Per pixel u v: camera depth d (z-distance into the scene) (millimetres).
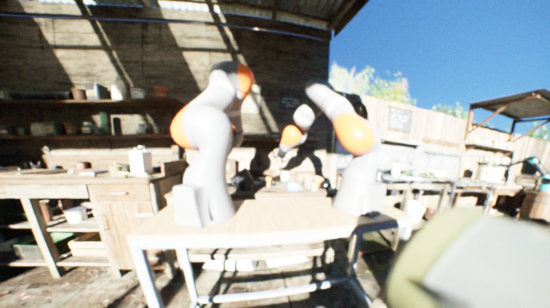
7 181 808
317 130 1819
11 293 847
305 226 614
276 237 567
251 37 1457
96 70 1235
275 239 568
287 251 1320
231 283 1279
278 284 1310
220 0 1260
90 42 1169
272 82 1608
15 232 1361
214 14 1307
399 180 1557
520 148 2901
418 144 2068
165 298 1044
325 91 820
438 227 260
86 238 1261
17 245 978
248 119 1654
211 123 530
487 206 2055
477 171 2343
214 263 1404
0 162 1172
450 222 254
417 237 277
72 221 1103
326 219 684
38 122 1211
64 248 1151
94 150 1388
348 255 1715
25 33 1033
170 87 1423
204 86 1488
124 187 1009
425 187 1693
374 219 685
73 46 1145
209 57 1431
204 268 1422
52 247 1014
